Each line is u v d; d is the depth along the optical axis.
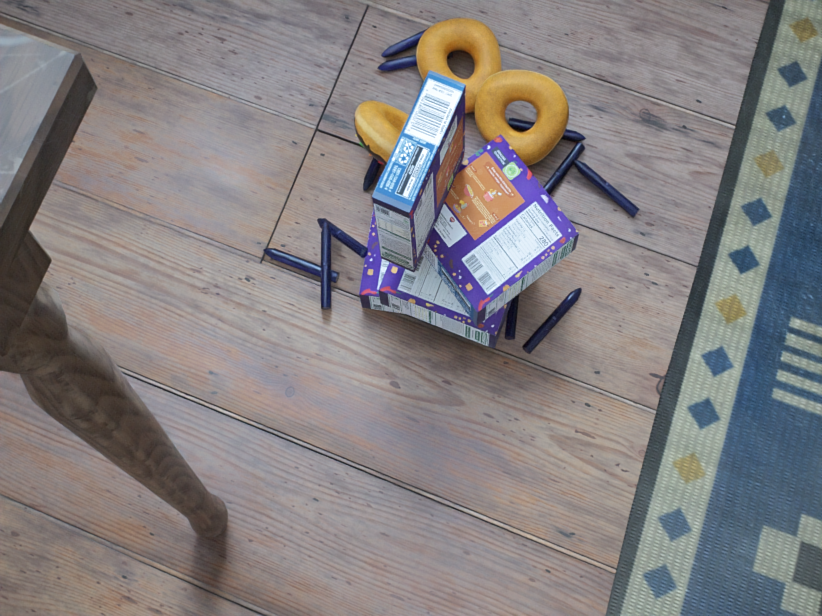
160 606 1.129
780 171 1.245
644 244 1.231
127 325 1.224
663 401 1.169
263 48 1.326
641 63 1.301
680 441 1.155
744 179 1.244
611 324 1.204
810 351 1.180
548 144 1.230
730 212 1.232
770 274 1.208
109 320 1.226
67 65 0.466
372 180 1.257
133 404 0.778
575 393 1.182
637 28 1.316
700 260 1.217
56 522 1.160
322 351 1.206
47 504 1.165
